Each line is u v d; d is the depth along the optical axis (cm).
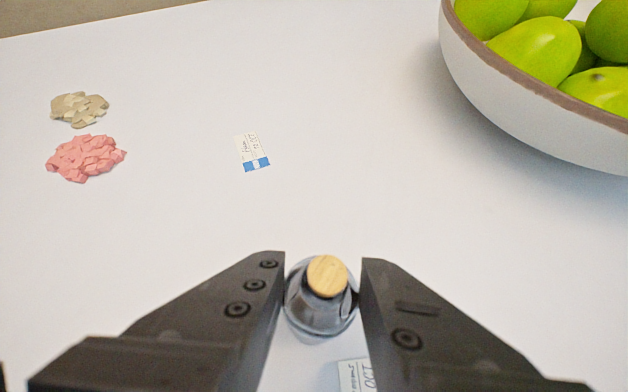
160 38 36.8
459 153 27.1
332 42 38.0
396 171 25.5
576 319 18.8
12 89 29.9
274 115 29.2
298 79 32.9
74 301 18.2
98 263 19.7
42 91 29.9
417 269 20.3
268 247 20.8
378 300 8.8
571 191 25.0
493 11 26.6
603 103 19.9
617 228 23.0
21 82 30.6
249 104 30.0
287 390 16.0
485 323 18.4
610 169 20.0
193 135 27.1
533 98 18.6
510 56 21.4
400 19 42.6
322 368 16.6
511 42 21.4
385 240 21.5
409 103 31.1
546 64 20.4
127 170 24.4
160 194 23.1
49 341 16.9
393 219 22.6
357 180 24.7
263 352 8.6
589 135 17.8
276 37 38.1
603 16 23.4
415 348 6.7
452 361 6.3
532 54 20.5
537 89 18.1
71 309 17.9
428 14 43.9
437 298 9.2
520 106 19.8
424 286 10.0
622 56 23.8
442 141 27.9
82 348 5.3
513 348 6.9
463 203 23.8
